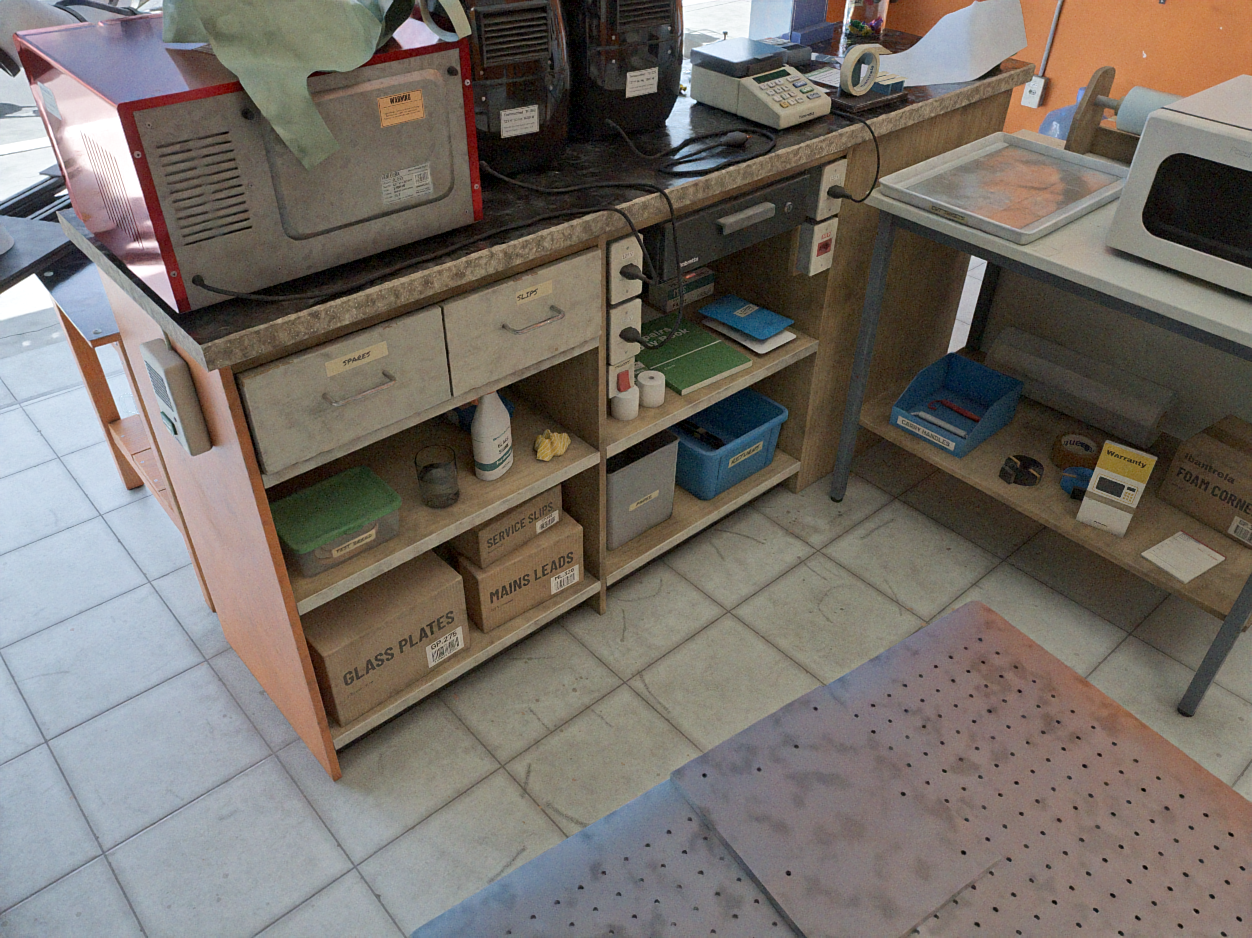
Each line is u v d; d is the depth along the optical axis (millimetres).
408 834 1821
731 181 1814
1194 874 929
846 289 2313
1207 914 899
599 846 939
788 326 2389
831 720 1045
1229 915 899
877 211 2245
